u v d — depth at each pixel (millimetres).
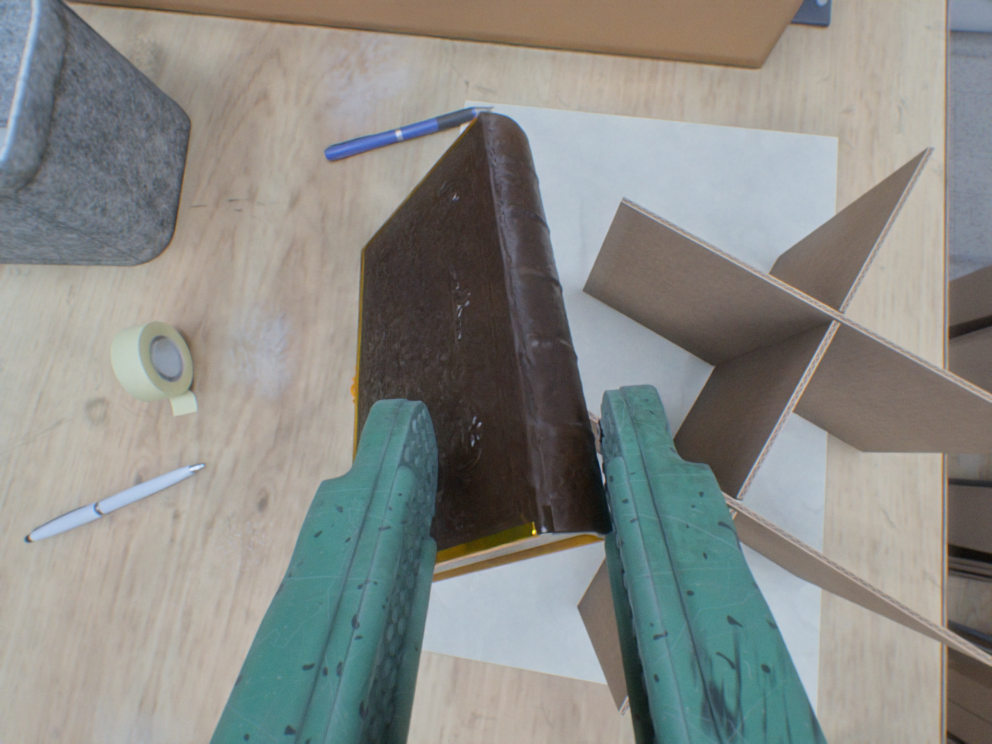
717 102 390
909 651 317
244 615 342
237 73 417
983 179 1296
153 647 341
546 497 96
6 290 393
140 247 371
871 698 314
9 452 370
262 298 381
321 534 79
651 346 359
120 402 373
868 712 313
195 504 357
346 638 66
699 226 373
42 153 276
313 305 378
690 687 56
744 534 278
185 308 383
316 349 372
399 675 82
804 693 54
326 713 59
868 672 316
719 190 377
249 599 343
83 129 304
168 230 388
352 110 406
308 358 371
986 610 1033
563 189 383
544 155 389
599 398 354
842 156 377
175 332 363
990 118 1324
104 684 339
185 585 347
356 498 84
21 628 348
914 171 232
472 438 116
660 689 57
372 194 392
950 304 724
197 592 346
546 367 112
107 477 363
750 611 62
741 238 369
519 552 124
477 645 330
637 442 88
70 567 353
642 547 72
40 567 354
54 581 352
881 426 288
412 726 324
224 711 60
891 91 384
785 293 226
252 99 412
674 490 78
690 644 60
